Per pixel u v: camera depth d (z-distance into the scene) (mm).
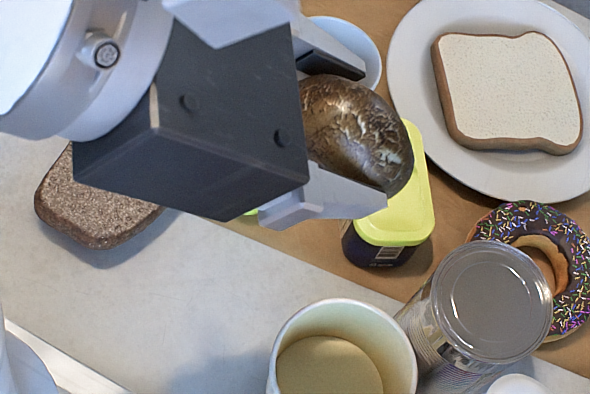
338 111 374
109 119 291
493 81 746
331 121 375
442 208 712
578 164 734
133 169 304
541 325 561
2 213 646
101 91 281
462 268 568
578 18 826
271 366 571
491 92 740
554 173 726
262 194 332
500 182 711
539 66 763
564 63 770
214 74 311
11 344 521
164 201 329
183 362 624
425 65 752
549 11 797
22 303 621
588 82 774
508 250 579
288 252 673
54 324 619
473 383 589
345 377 630
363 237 639
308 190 341
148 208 634
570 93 757
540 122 737
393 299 672
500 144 726
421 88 738
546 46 774
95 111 286
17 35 251
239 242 670
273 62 336
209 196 329
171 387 615
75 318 623
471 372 567
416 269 686
